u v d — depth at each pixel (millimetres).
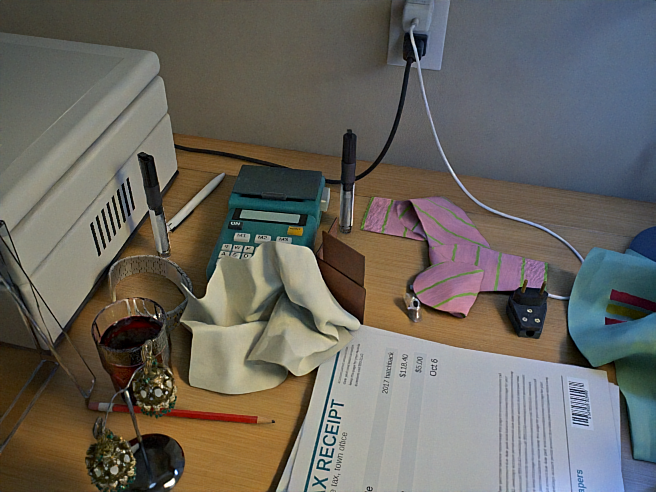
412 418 613
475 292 739
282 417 623
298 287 639
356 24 846
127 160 763
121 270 739
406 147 944
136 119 760
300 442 592
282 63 904
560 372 657
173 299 736
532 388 642
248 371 656
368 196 888
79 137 653
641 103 827
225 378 637
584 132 869
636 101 827
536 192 901
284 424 617
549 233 836
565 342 700
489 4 793
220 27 891
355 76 892
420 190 899
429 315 725
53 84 717
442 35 824
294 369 635
